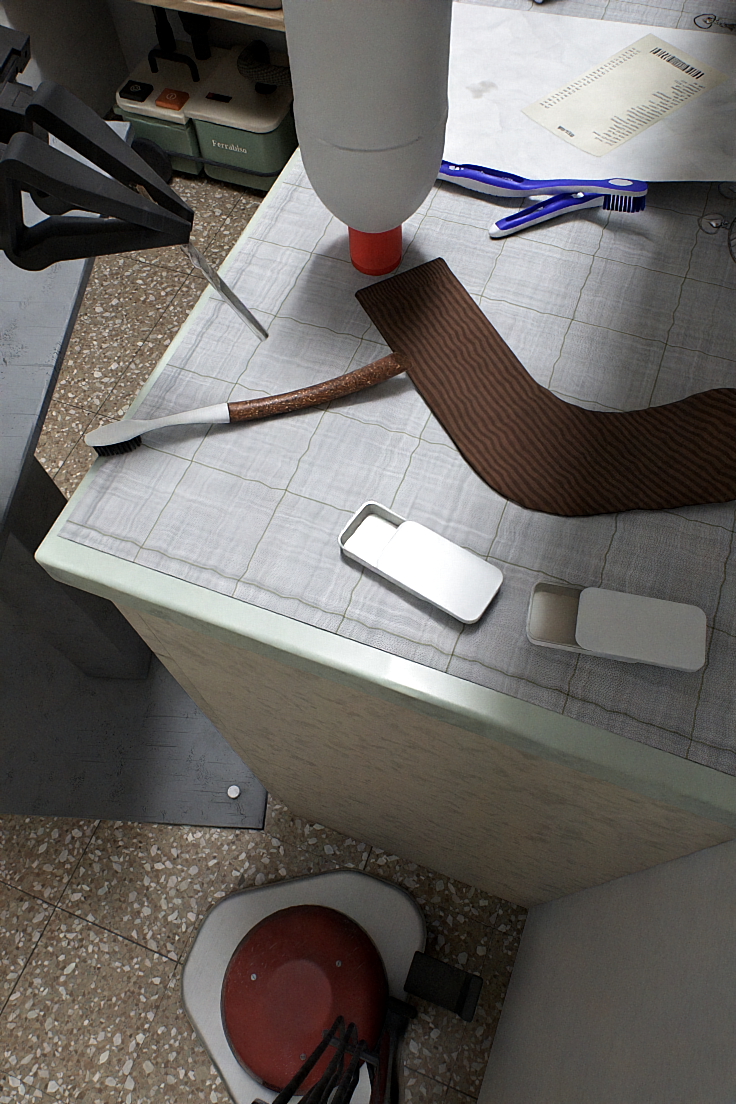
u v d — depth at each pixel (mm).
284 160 1724
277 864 1145
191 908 1121
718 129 513
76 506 423
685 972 437
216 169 1766
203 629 408
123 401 1544
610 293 482
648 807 431
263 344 471
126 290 1682
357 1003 932
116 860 1154
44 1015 1065
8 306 584
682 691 367
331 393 439
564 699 366
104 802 1180
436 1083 1017
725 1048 358
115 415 1529
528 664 375
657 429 428
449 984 1001
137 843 1164
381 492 421
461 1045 1035
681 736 357
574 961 718
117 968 1089
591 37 602
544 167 531
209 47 1757
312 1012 921
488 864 863
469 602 377
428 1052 1033
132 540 412
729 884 416
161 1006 1066
